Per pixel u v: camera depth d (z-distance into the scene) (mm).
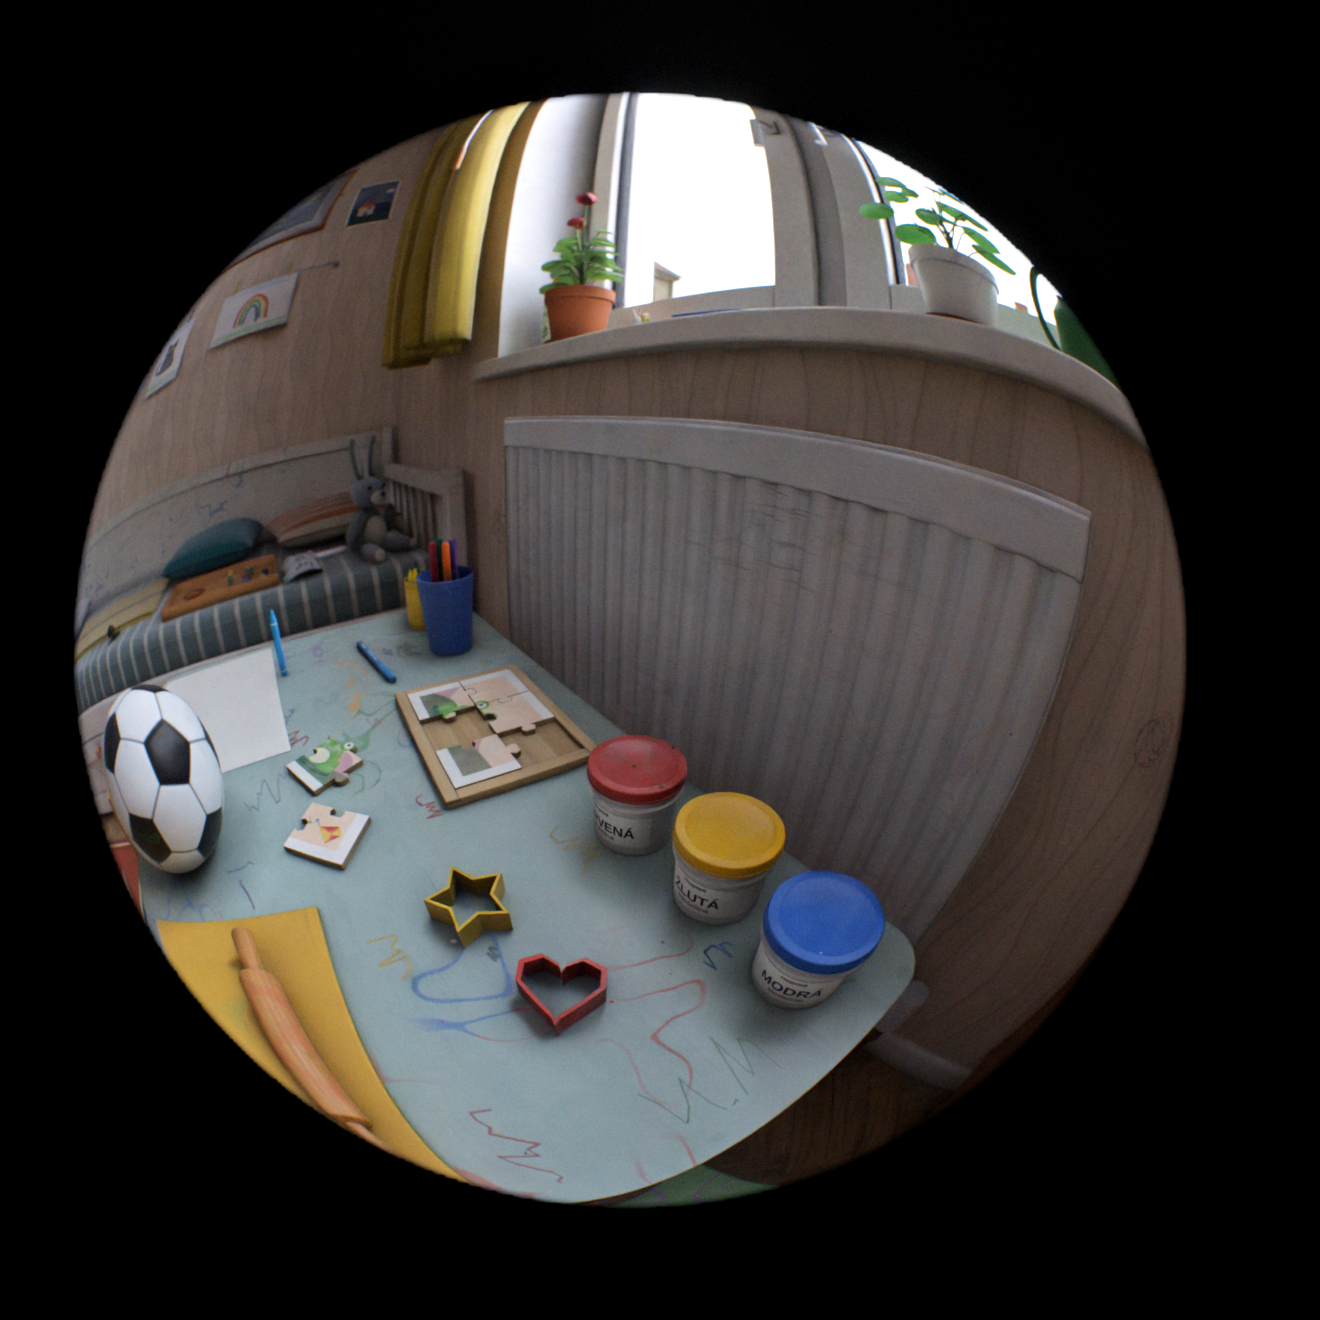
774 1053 207
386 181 1014
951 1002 402
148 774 195
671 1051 213
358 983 226
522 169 693
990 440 308
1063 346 221
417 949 263
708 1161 349
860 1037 206
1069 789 296
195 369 967
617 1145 150
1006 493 239
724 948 283
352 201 989
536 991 248
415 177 1092
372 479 1109
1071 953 250
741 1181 185
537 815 392
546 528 706
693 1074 198
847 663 381
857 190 387
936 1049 407
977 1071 260
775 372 460
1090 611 266
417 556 1177
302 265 1066
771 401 476
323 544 1329
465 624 630
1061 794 304
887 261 433
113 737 178
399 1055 186
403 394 1545
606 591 616
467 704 516
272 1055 130
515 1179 109
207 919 217
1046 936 297
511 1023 225
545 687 577
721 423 418
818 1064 193
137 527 1016
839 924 226
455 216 647
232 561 1126
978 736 292
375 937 264
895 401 369
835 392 415
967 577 280
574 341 637
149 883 203
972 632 285
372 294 1350
